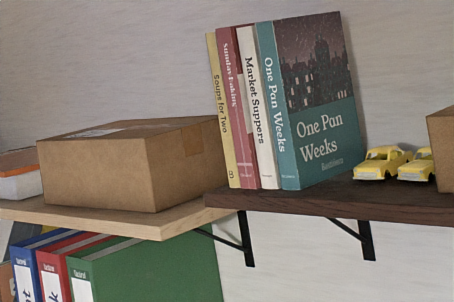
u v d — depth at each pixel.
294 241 1.234
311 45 1.025
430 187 0.873
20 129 1.858
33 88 1.795
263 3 1.235
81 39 1.629
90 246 1.308
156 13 1.437
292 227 1.235
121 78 1.537
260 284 1.301
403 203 0.821
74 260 1.229
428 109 1.033
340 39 1.074
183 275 1.314
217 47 1.050
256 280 1.307
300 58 1.005
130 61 1.510
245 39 1.009
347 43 1.121
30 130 1.823
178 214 1.112
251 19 1.258
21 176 1.448
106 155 1.216
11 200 1.457
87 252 1.277
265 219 1.278
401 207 0.817
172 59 1.415
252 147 1.020
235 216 1.330
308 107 1.002
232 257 1.346
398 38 1.057
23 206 1.373
